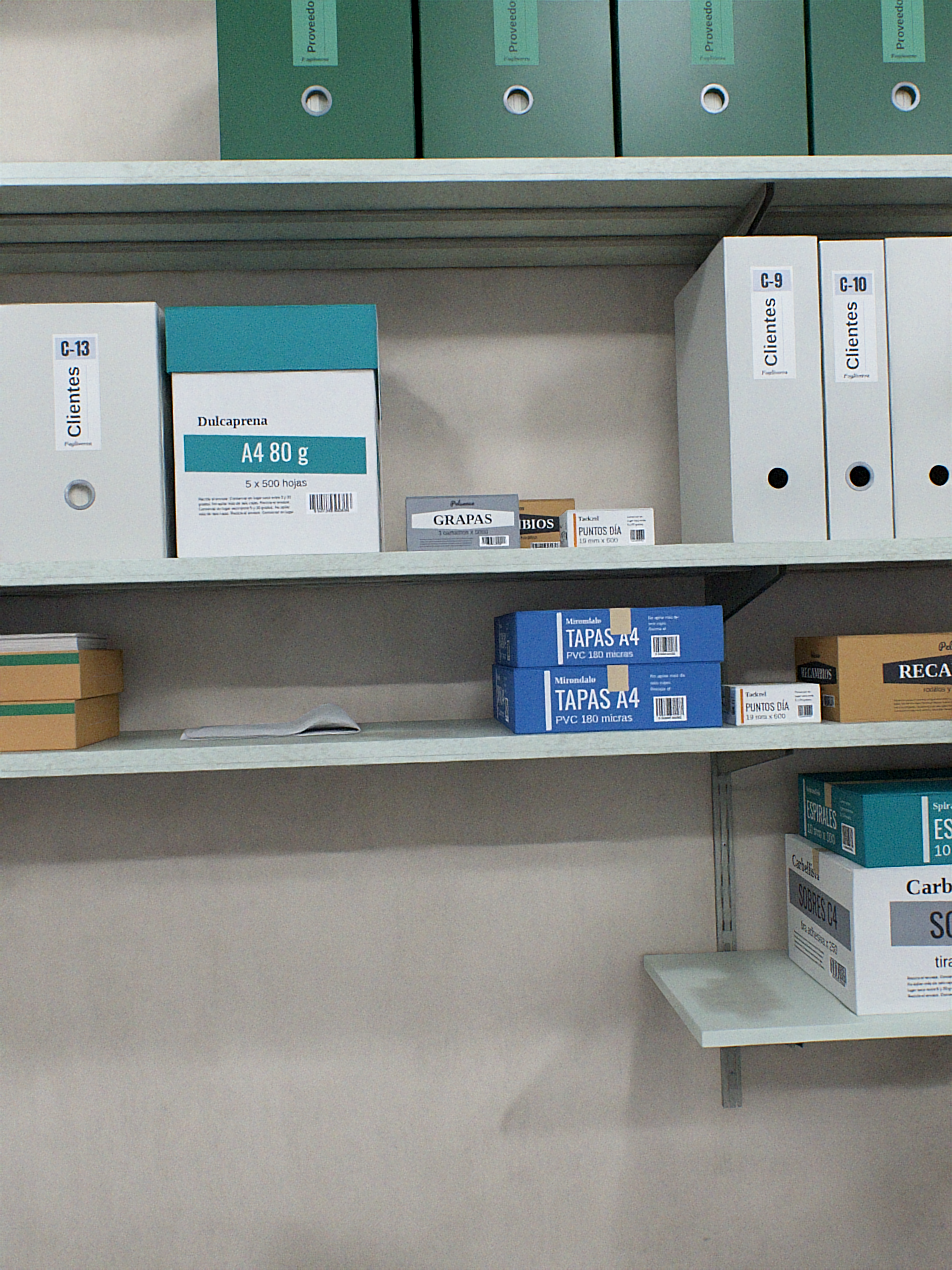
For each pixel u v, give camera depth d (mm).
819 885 1541
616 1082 1729
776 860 1746
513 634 1430
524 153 1403
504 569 1375
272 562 1360
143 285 1700
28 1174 1679
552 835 1727
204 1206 1693
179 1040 1693
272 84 1387
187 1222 1691
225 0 1385
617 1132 1728
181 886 1695
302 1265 1700
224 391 1378
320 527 1384
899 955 1425
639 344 1741
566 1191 1723
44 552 1368
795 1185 1743
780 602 1750
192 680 1699
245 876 1701
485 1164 1717
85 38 1699
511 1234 1718
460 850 1719
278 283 1711
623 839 1733
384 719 1714
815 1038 1392
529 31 1404
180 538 1373
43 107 1694
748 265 1417
